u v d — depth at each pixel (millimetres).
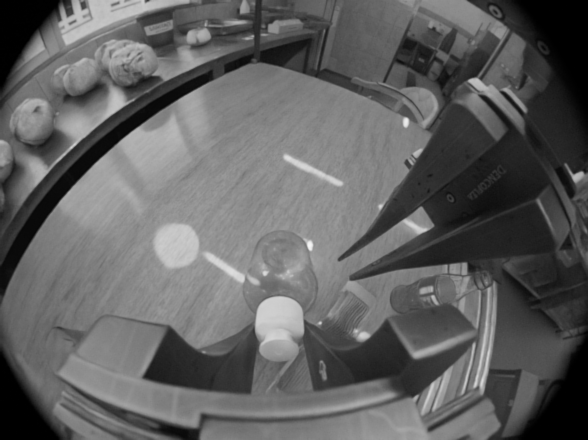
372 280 310
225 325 250
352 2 1618
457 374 232
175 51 662
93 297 225
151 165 366
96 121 372
